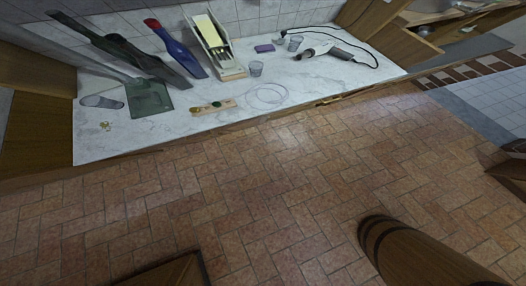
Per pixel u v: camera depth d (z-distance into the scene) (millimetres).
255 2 499
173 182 1099
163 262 890
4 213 982
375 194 1098
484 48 924
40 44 258
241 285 853
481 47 928
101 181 1090
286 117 1387
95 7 376
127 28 456
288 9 572
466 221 1033
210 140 1261
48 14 275
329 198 1077
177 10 447
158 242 933
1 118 465
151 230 962
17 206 1003
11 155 442
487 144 1313
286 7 559
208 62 576
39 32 395
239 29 600
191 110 418
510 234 1004
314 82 542
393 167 1195
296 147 1252
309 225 997
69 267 869
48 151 522
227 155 1204
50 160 513
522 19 904
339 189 1107
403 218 1031
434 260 641
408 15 511
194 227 976
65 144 578
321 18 684
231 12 510
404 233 808
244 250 927
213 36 430
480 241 981
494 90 1621
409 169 1191
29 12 347
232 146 1241
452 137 1336
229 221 995
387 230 854
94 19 403
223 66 472
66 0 345
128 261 888
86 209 1005
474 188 1136
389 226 881
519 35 940
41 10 350
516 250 964
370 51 635
